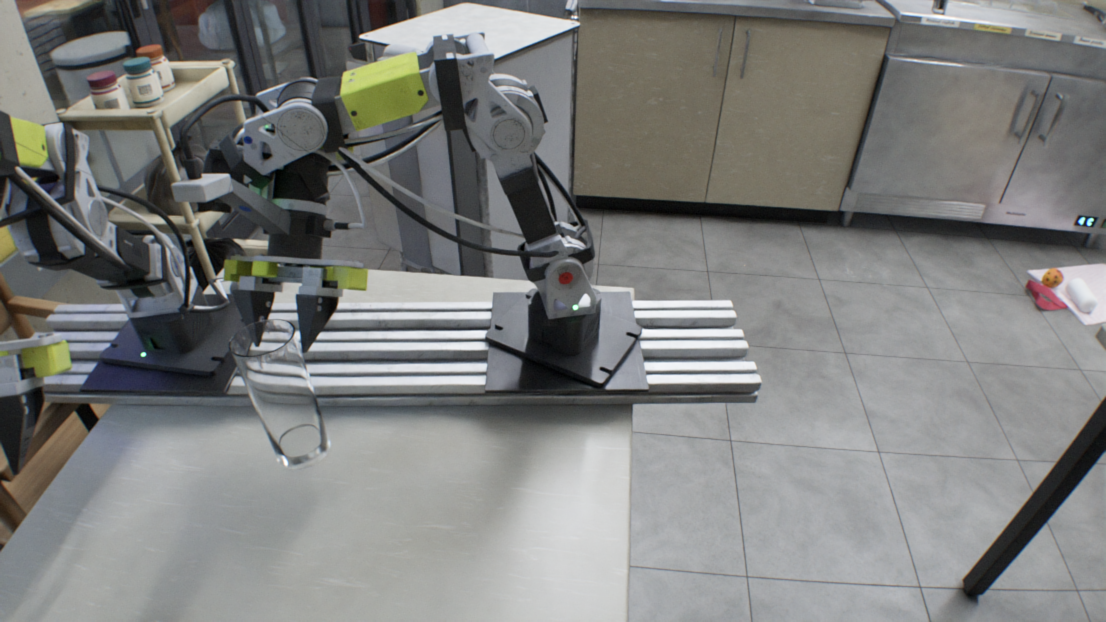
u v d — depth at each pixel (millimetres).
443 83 594
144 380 809
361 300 1018
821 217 2614
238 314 902
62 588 626
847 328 2106
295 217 644
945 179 2344
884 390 1882
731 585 1410
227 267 680
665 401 841
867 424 1778
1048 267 2398
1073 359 1979
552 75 1811
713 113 2339
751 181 2489
